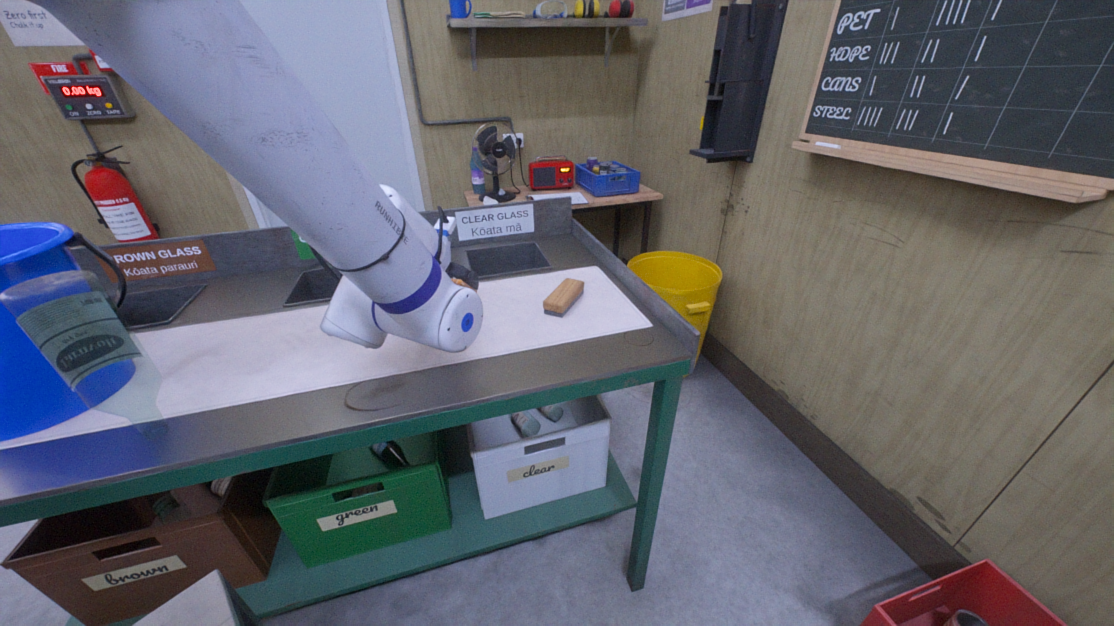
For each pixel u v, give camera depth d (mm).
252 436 608
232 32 278
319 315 911
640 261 2048
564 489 1138
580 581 1221
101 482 553
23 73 1713
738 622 1120
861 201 1241
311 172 351
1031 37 837
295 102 326
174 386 712
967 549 1114
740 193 1730
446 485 1139
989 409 1016
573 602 1173
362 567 1008
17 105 1754
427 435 1362
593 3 1969
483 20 1864
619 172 2216
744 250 1761
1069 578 923
